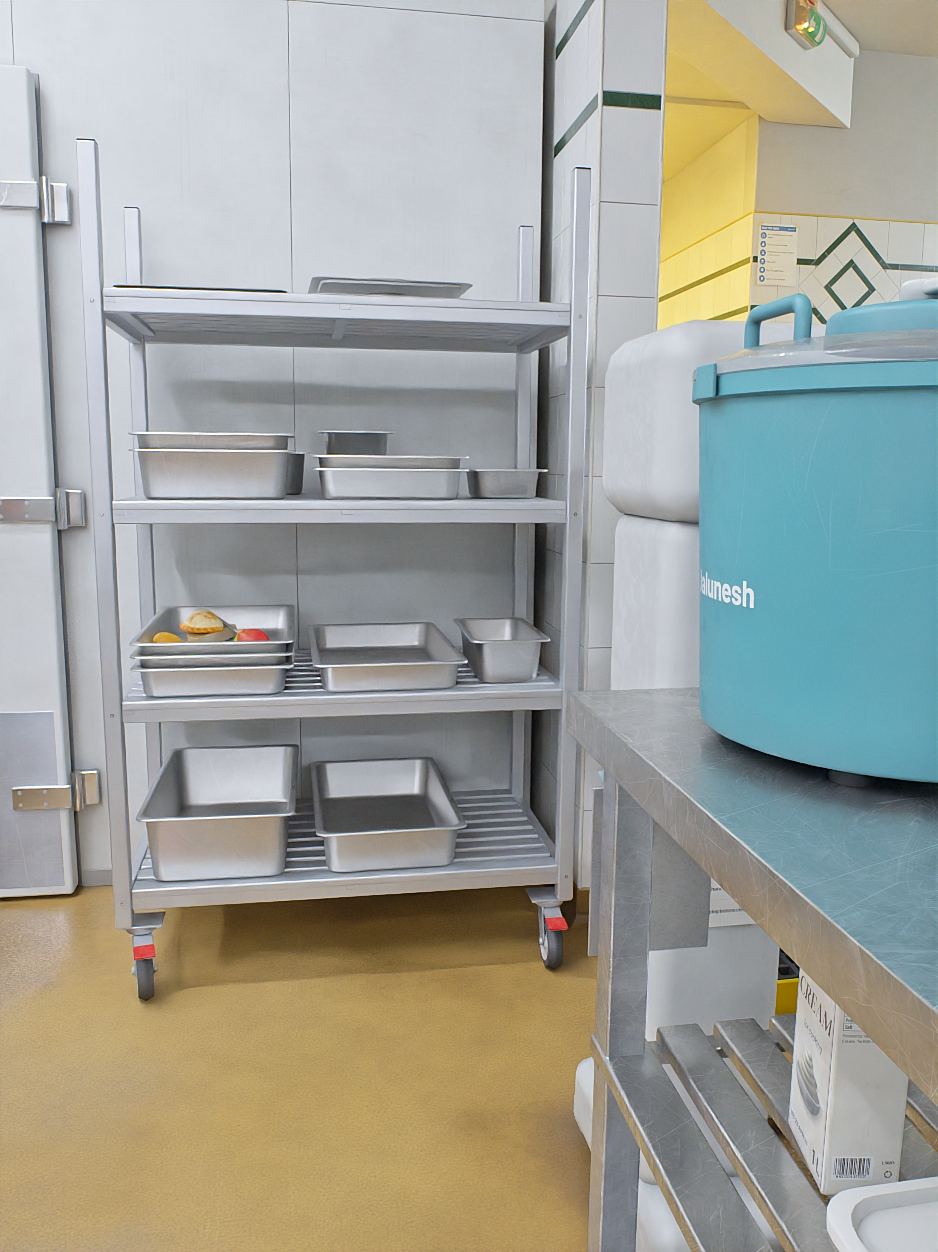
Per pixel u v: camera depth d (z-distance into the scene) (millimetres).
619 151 2161
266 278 2455
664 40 2139
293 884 2096
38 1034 1936
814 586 662
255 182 2415
